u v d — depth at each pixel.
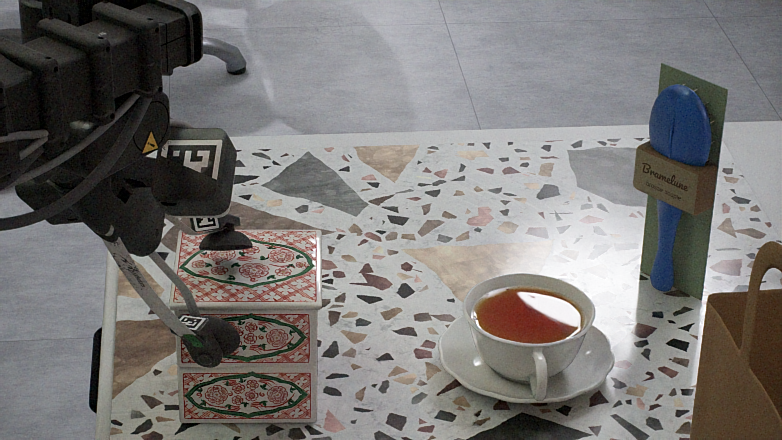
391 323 1.506
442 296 1.545
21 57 0.964
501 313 1.427
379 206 1.680
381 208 1.677
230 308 1.319
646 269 1.582
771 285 1.571
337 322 1.506
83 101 0.998
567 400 1.414
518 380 1.416
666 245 1.530
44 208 1.001
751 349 1.181
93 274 2.998
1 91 0.934
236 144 1.790
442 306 1.531
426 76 3.700
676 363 1.462
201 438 1.362
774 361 1.189
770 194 1.721
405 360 1.458
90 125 1.050
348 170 1.741
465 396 1.416
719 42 3.879
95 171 1.036
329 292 1.547
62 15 1.052
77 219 1.195
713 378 1.150
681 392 1.426
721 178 1.742
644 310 1.531
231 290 1.332
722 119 1.461
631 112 3.572
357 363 1.453
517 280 1.462
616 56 3.805
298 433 1.370
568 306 1.438
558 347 1.383
